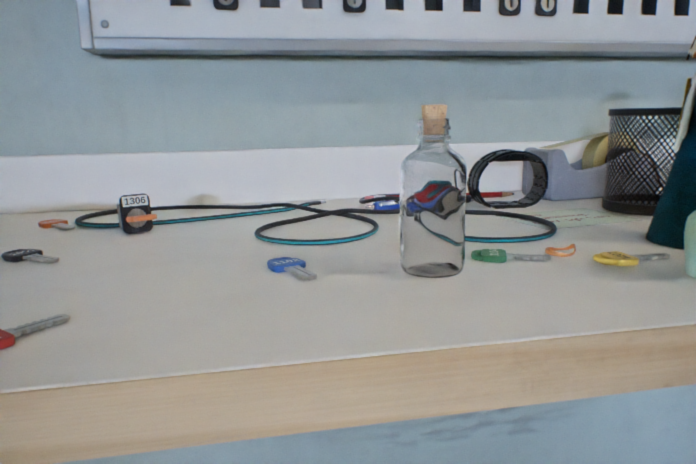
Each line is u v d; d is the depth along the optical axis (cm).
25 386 21.0
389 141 68.2
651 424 84.2
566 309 28.2
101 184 61.2
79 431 21.3
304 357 23.1
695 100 38.3
